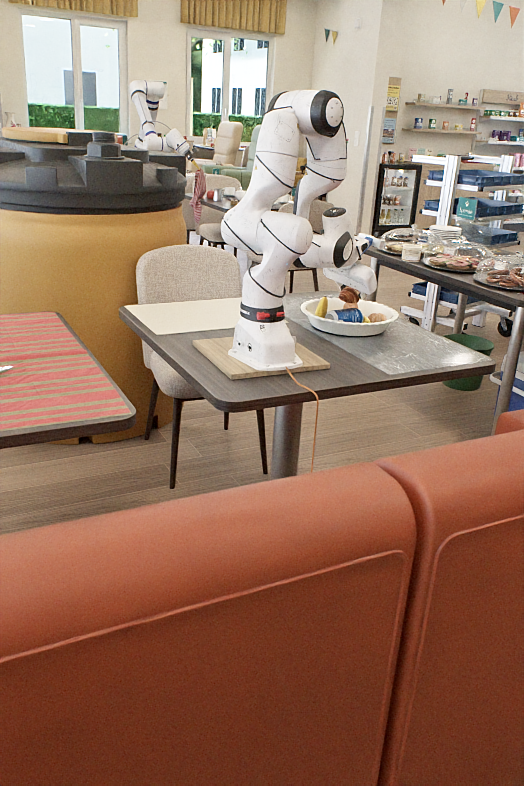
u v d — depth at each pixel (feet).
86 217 8.882
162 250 9.355
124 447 9.967
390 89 27.849
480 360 6.709
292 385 5.830
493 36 29.359
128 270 9.310
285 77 41.952
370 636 2.731
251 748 2.637
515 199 32.984
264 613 2.412
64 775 2.262
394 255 11.593
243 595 2.326
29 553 2.140
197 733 2.482
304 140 43.044
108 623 2.128
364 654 2.756
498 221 15.845
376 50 25.156
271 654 2.502
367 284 6.998
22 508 8.350
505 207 14.733
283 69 41.719
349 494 2.595
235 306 8.021
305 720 2.735
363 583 2.599
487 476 2.841
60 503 8.498
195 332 7.044
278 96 6.027
